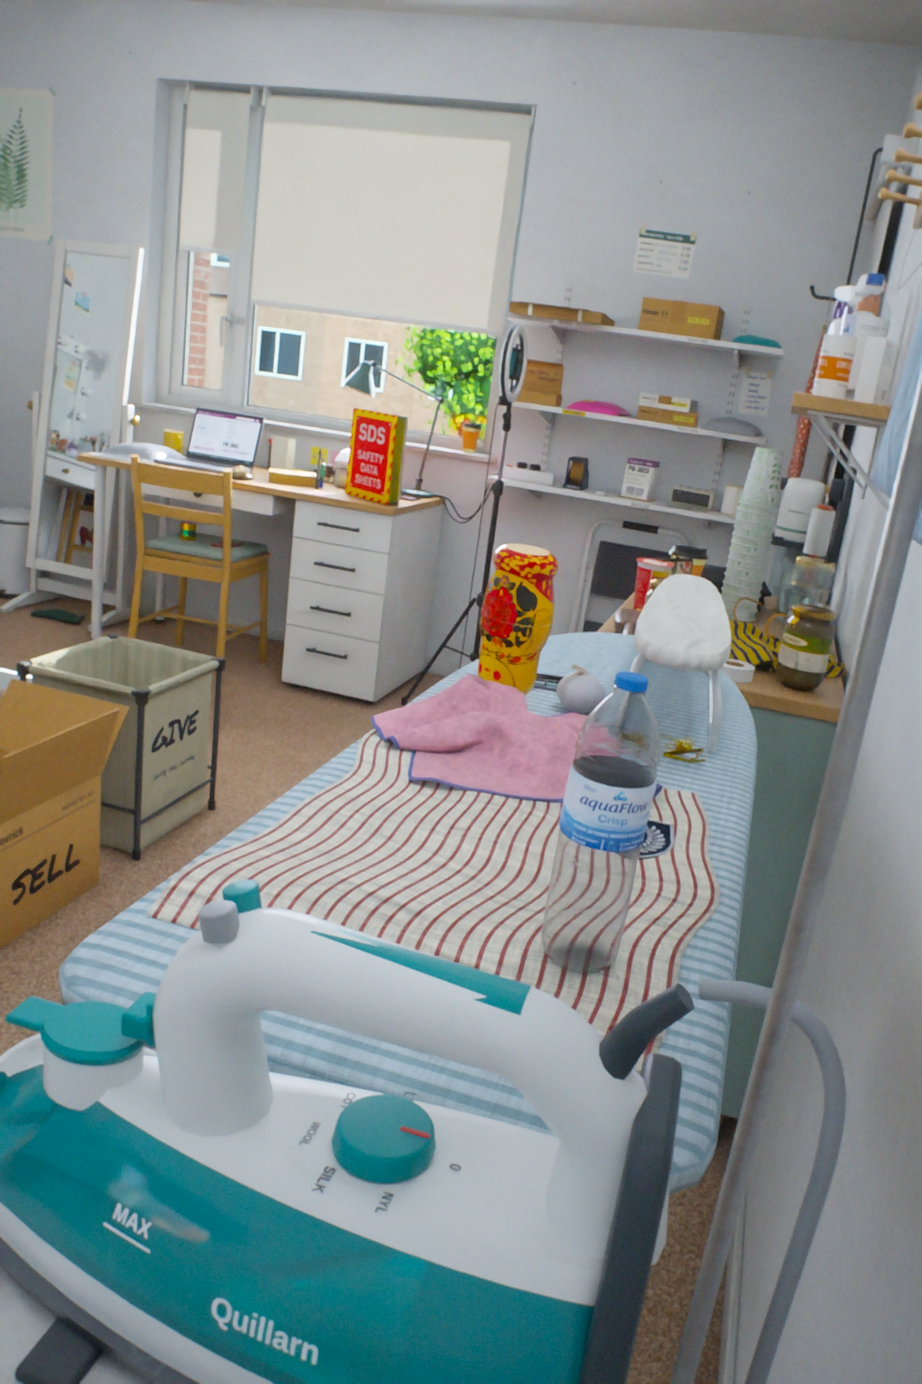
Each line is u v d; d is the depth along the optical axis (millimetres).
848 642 1856
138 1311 348
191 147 4121
